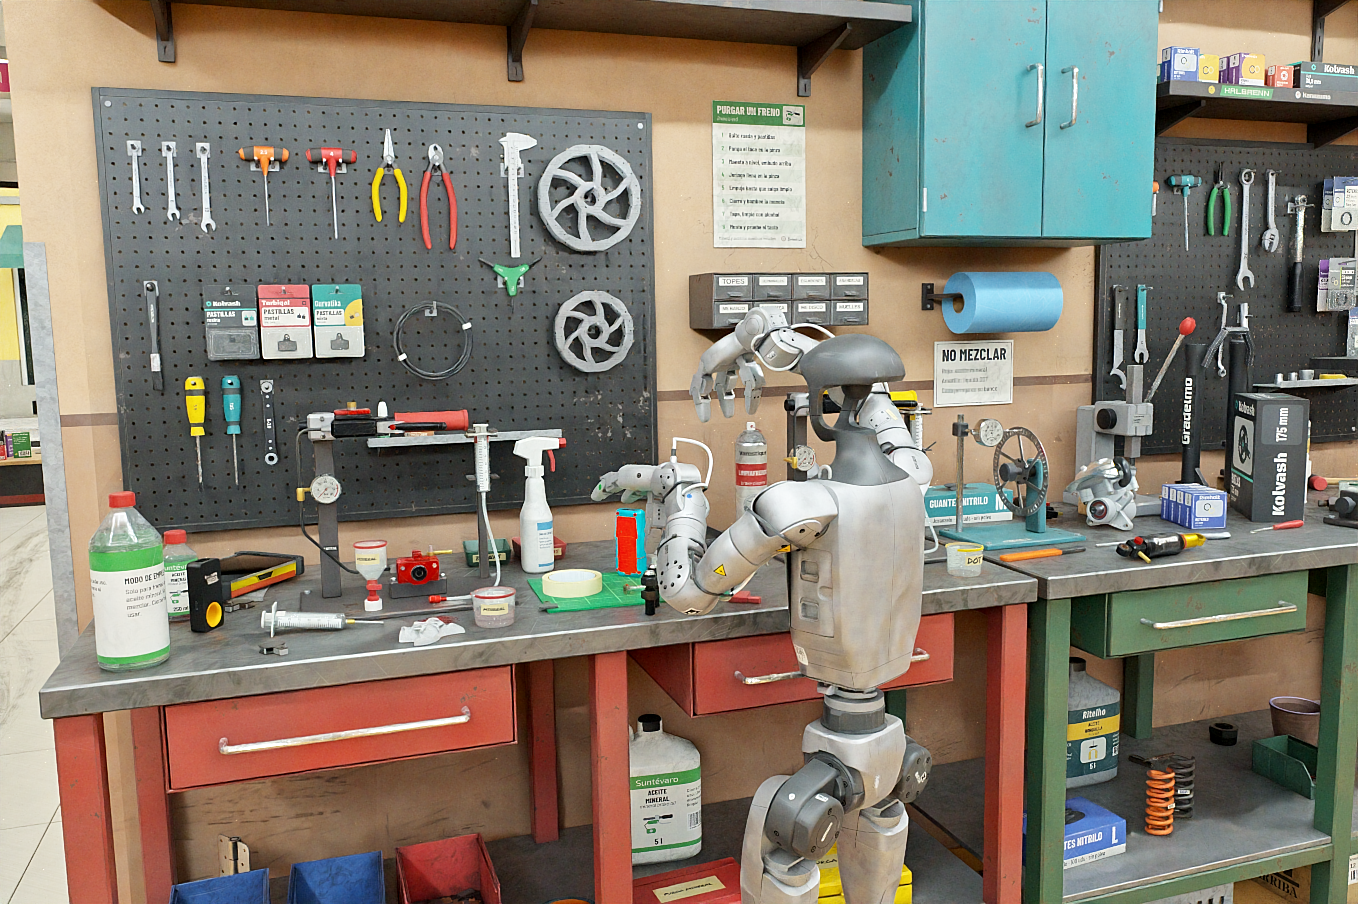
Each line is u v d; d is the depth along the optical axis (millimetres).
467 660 1534
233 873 1931
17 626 4972
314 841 2118
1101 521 2234
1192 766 2223
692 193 2224
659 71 2174
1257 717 2797
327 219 1984
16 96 1822
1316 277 2764
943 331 2451
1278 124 2697
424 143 2024
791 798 1466
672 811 2089
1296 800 2322
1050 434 2576
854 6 2036
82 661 1475
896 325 2410
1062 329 2554
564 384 2160
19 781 3260
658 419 2253
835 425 1558
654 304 2203
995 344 2494
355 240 2003
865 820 1653
